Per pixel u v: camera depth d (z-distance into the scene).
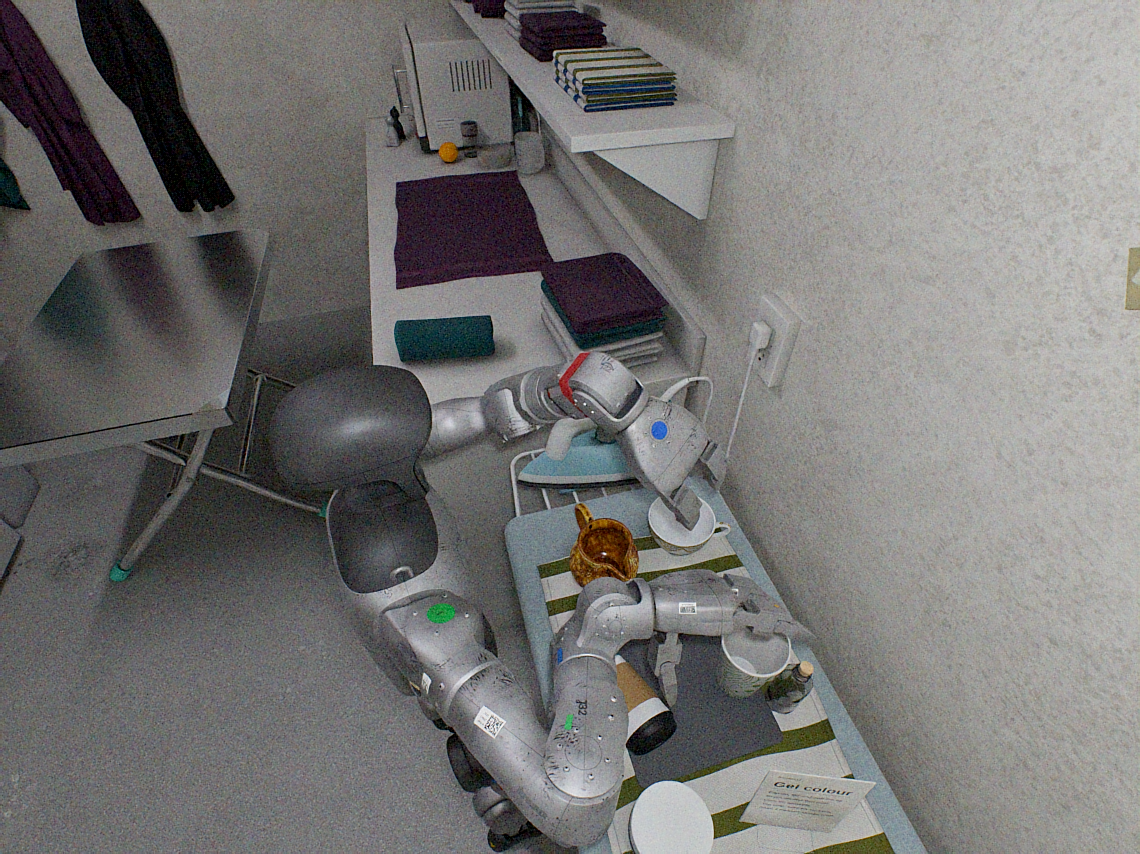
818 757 0.654
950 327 0.545
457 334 1.109
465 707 0.454
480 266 1.426
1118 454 0.416
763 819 0.594
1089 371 0.426
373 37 2.157
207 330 1.521
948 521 0.593
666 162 0.885
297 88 2.202
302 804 1.358
